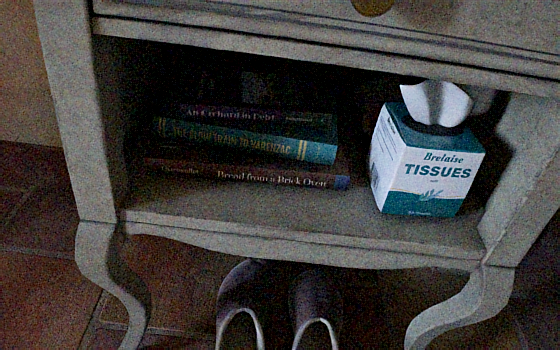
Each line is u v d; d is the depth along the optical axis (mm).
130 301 524
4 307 649
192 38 302
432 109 429
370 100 599
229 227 420
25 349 601
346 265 450
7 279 692
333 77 669
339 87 680
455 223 460
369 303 758
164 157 451
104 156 364
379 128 477
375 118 548
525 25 288
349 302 755
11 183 881
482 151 411
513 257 429
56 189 887
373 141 495
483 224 445
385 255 439
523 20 286
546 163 356
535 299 815
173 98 501
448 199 448
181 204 427
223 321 617
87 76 318
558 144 343
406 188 435
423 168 419
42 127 807
